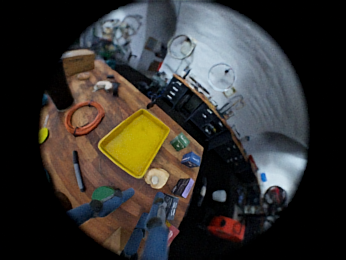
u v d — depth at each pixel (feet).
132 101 1.198
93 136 0.585
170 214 0.440
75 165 0.309
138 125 1.031
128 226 0.312
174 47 4.337
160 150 1.037
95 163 0.486
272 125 3.425
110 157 0.547
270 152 4.784
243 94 4.217
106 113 0.808
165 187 0.781
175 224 0.519
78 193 0.224
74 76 0.536
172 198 0.560
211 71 4.642
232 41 1.830
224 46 2.441
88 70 0.806
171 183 0.850
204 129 6.739
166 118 1.469
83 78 0.655
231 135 5.018
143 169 0.726
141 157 0.828
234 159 5.685
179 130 1.497
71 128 0.387
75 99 0.520
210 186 4.410
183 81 4.623
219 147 5.756
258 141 7.002
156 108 1.462
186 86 4.856
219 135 6.500
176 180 0.909
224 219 1.753
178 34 3.124
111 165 0.587
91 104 0.667
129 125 0.945
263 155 5.872
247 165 6.760
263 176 6.593
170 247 1.039
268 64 1.303
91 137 0.564
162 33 4.588
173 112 6.595
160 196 0.293
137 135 0.945
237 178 7.594
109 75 1.107
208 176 4.852
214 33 1.996
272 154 4.608
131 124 0.971
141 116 1.143
